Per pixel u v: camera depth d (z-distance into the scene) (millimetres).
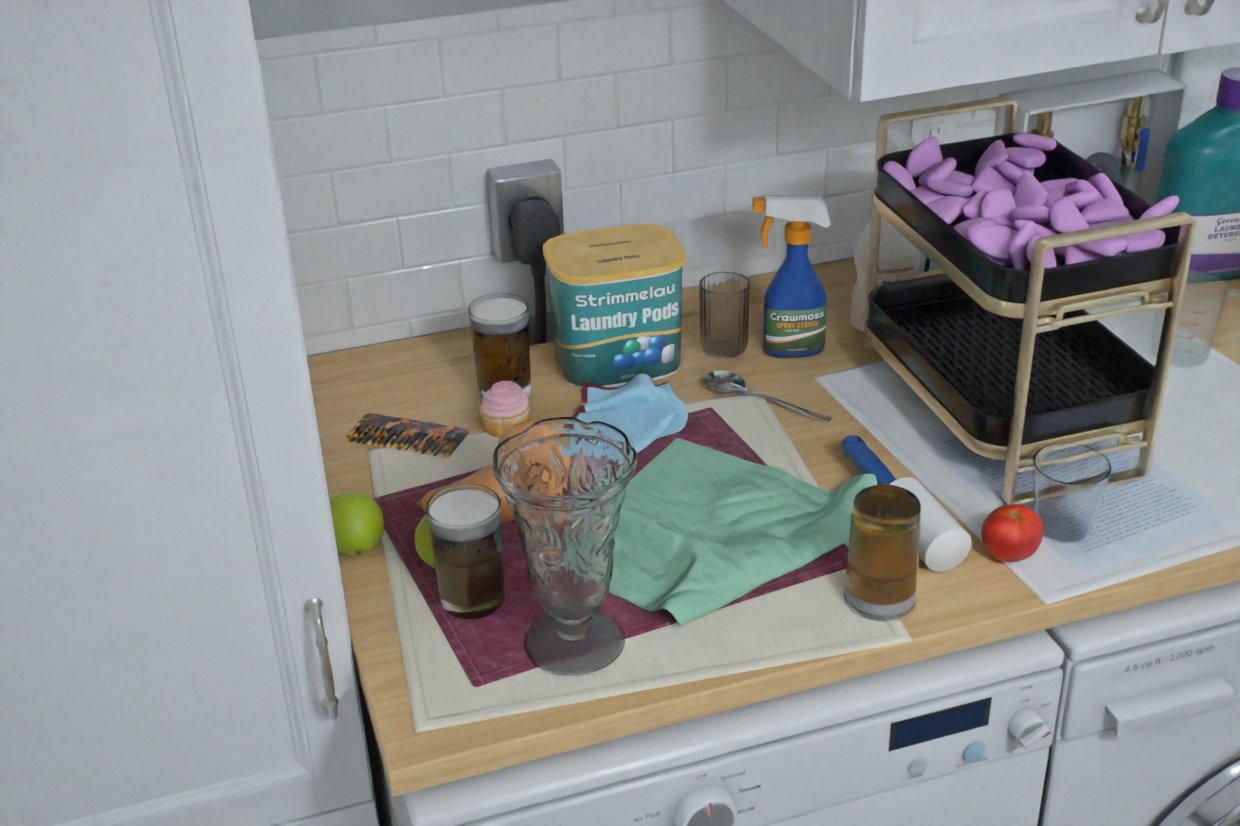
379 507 1705
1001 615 1595
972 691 1597
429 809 1447
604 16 1974
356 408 1966
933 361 1881
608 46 1996
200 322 1337
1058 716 1672
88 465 1372
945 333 1938
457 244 2069
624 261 1933
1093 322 1891
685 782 1519
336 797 1651
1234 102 2071
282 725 1589
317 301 2046
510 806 1462
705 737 1516
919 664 1597
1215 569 1660
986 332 1978
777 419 1918
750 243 2217
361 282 2052
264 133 1263
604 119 2046
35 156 1224
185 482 1411
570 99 2016
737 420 1919
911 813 1664
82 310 1299
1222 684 1691
